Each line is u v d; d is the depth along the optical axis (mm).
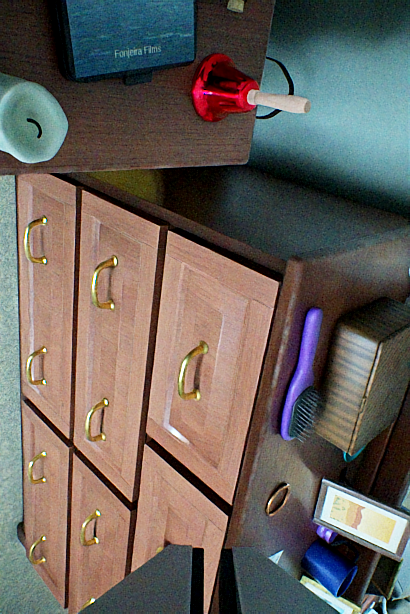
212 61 513
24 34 390
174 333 883
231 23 519
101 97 454
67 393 1211
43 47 403
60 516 1402
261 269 733
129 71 445
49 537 1495
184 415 914
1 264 1313
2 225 1273
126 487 1114
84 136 458
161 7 441
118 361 1028
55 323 1183
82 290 1061
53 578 1566
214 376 836
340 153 1138
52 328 1195
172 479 983
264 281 716
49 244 1116
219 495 894
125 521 1151
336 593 1121
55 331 1192
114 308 992
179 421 932
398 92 1022
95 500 1239
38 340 1260
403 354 824
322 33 1105
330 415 854
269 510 906
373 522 1029
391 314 823
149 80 463
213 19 502
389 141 1056
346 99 1101
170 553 88
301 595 76
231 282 760
